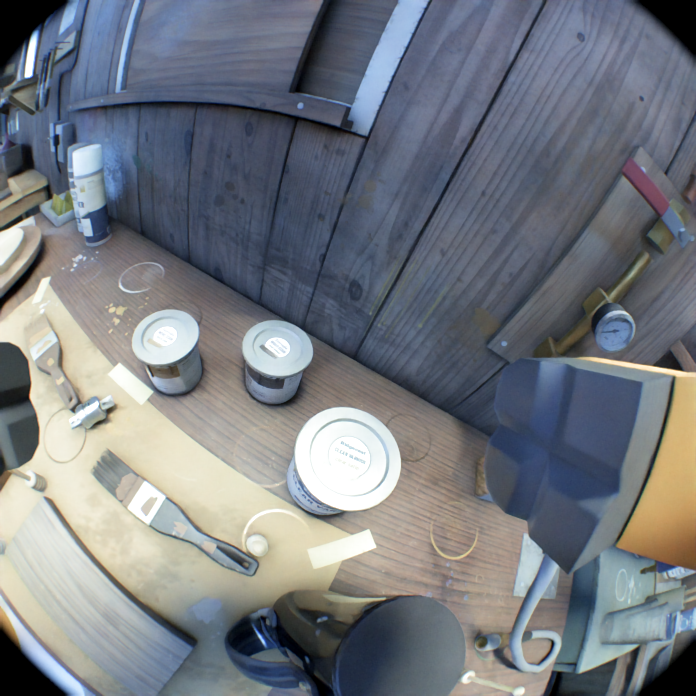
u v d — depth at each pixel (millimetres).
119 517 170
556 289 230
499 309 286
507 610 211
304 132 236
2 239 204
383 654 80
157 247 430
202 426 274
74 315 275
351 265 330
